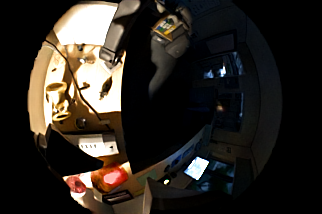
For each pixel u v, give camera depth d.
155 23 0.836
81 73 0.191
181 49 1.408
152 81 1.378
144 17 0.670
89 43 0.173
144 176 0.452
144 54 1.236
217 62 2.573
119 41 0.132
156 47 1.415
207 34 1.039
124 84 1.050
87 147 0.160
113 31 0.099
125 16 0.070
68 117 0.156
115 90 0.304
